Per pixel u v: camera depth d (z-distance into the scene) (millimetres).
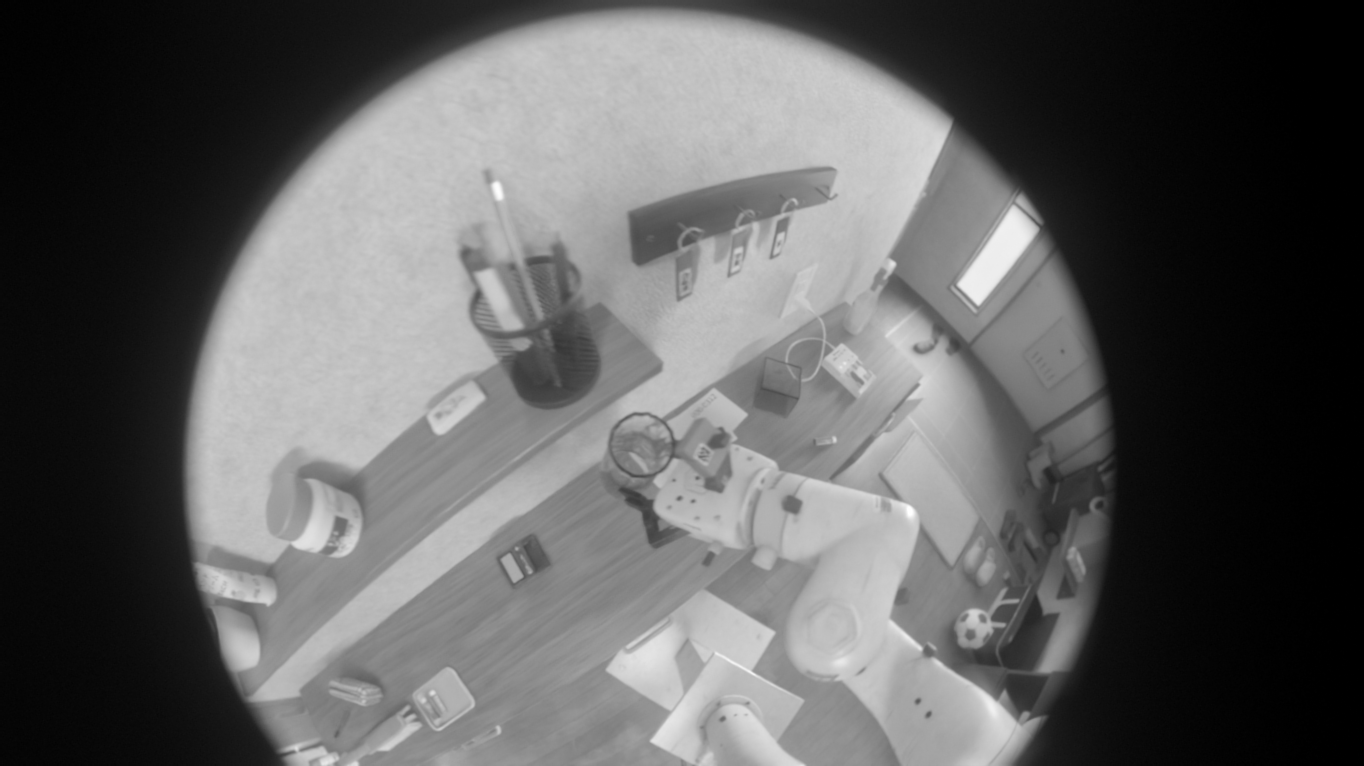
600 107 148
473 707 486
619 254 285
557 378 244
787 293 551
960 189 1071
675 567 572
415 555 456
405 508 254
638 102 155
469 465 265
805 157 277
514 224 199
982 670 885
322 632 398
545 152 162
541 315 255
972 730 113
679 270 308
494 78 96
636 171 213
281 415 164
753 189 278
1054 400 1284
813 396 678
